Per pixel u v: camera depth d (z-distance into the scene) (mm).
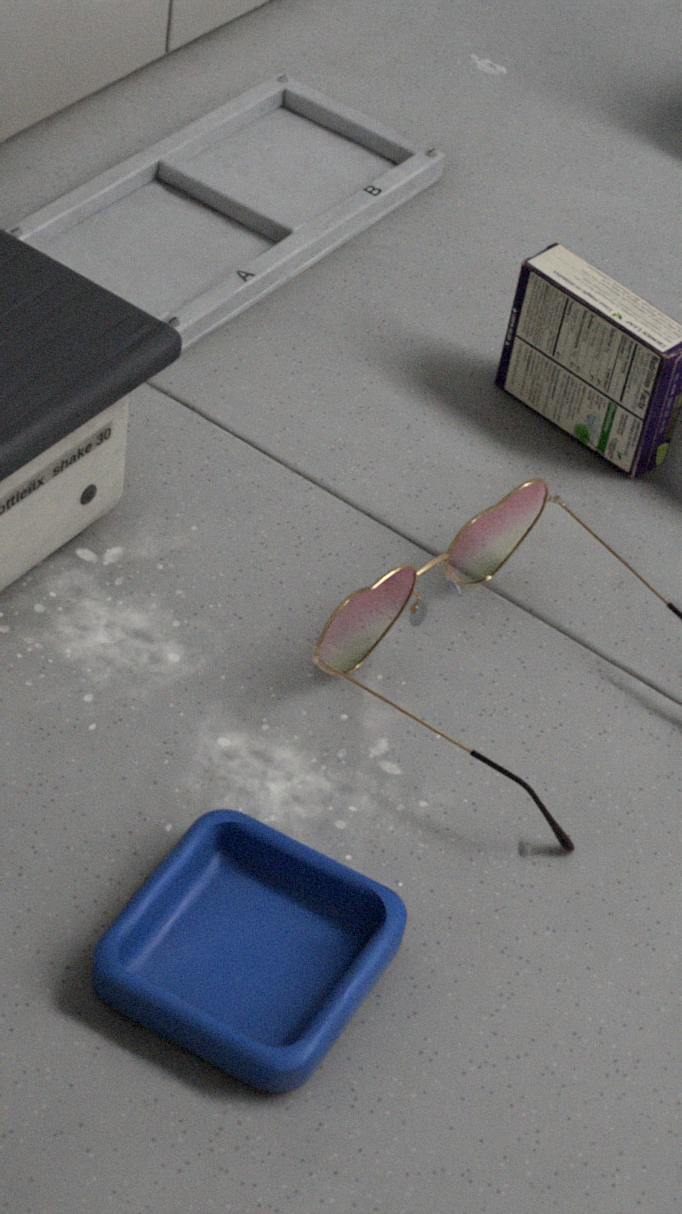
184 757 795
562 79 1191
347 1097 697
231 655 836
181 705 814
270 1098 693
